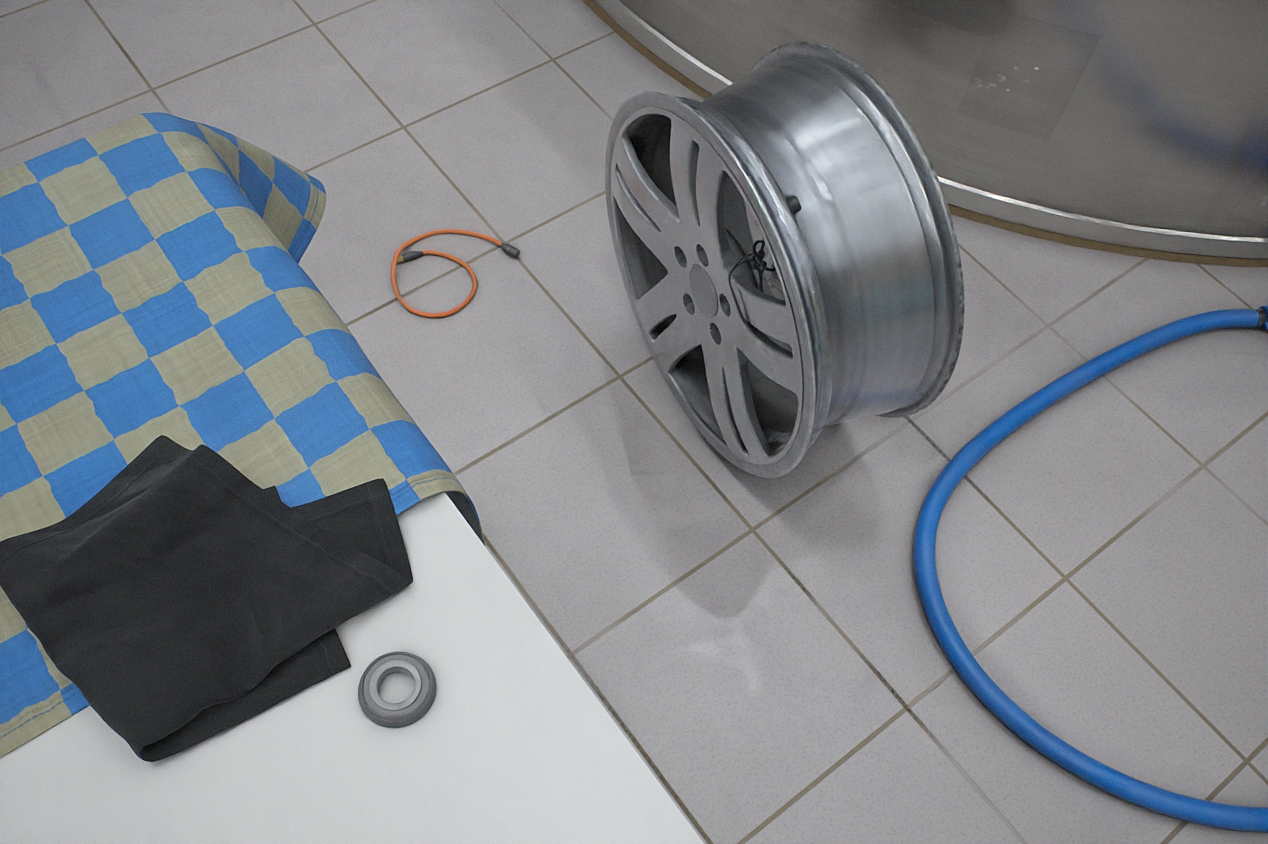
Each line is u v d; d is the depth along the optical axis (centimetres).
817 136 123.8
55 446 55.0
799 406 125.9
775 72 133.0
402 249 170.5
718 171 121.1
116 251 61.4
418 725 49.2
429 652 51.0
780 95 128.3
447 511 54.7
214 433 56.0
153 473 54.3
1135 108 158.8
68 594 49.7
